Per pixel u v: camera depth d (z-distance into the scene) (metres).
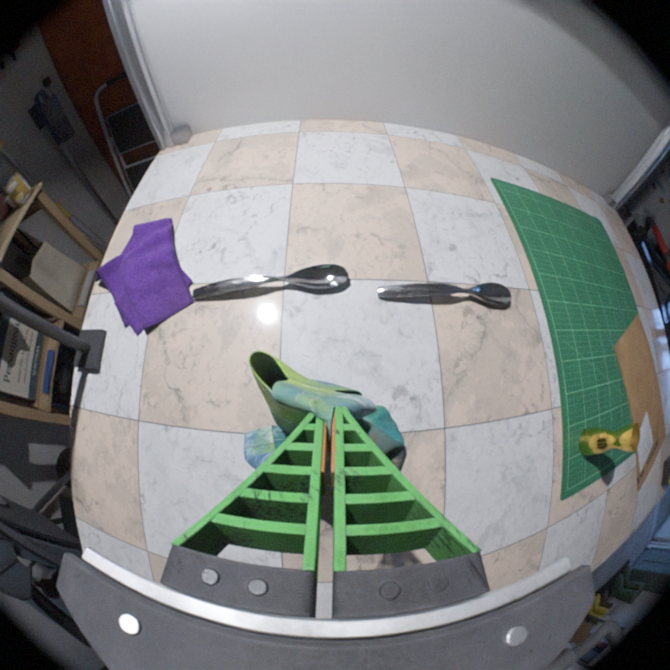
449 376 0.295
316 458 0.077
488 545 0.222
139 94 0.291
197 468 0.258
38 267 0.546
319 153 0.422
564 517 0.220
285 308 0.320
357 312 0.319
